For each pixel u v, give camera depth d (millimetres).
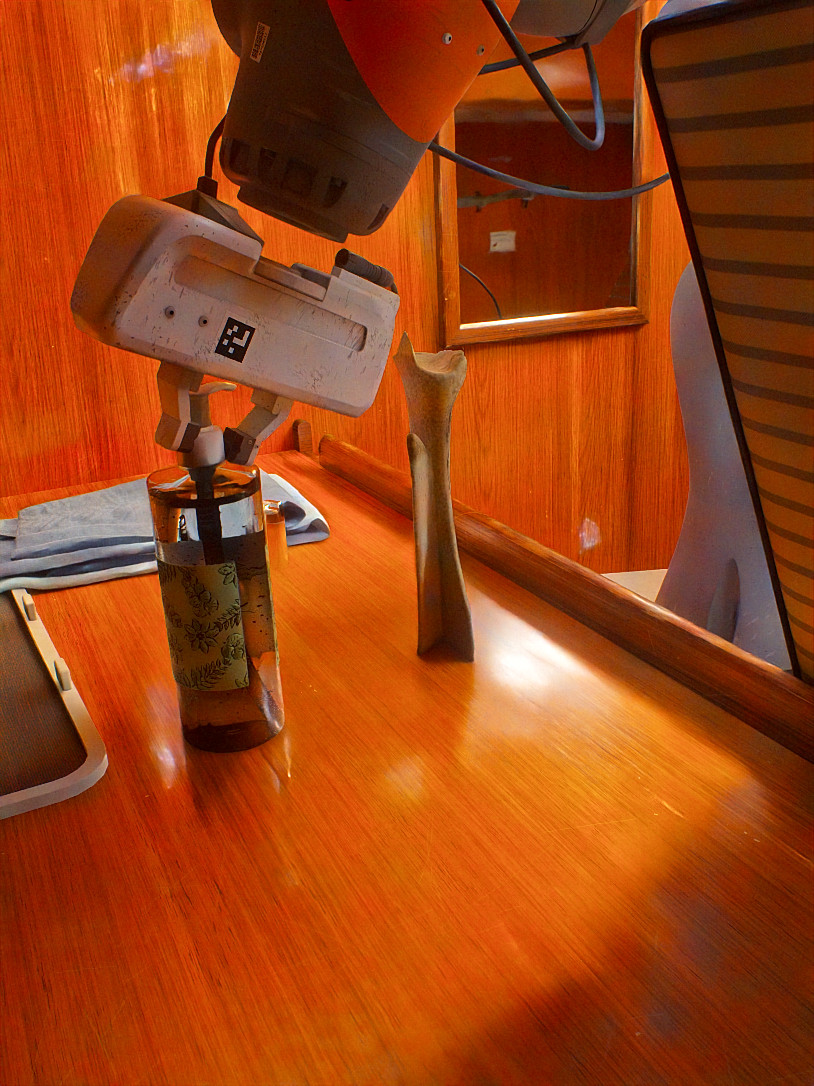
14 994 427
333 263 1259
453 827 529
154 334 487
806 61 352
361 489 1121
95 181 1108
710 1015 399
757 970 421
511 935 450
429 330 1346
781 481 502
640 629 694
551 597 795
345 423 1332
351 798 558
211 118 1143
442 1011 409
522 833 521
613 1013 404
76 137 1086
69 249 1117
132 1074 385
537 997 414
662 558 1656
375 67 473
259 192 511
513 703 651
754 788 548
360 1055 390
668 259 1485
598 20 609
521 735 613
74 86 1069
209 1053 393
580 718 629
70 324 1142
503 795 554
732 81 387
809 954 428
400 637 754
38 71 1050
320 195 495
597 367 1485
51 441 1171
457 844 515
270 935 457
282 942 452
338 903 476
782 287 427
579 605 760
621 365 1504
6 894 491
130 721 651
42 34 1040
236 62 1136
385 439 1365
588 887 478
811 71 353
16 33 1029
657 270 1482
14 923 470
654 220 1454
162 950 450
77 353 1154
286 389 565
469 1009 410
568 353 1455
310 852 514
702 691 645
